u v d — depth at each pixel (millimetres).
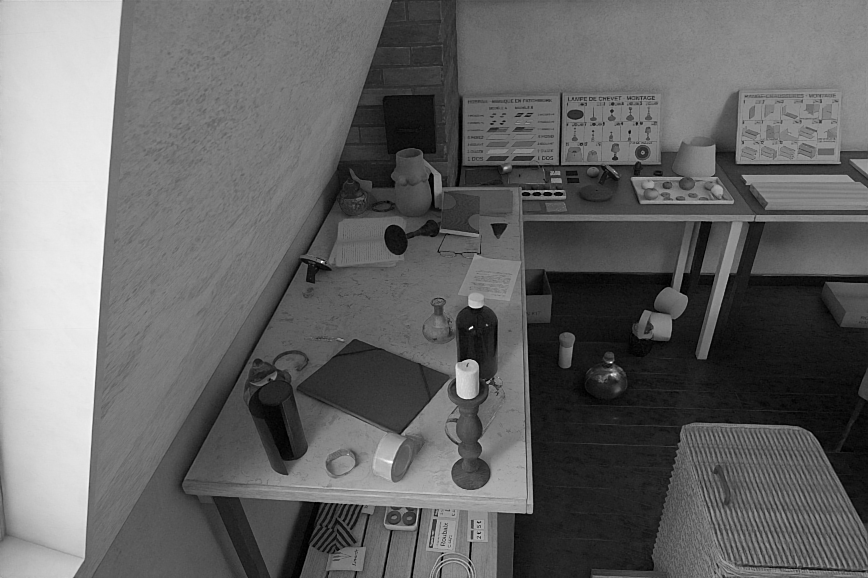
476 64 2643
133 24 432
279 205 1347
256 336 1566
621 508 2066
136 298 662
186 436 1222
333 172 2222
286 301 1676
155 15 459
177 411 1110
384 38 1998
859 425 2310
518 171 2646
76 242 519
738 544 1308
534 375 2649
